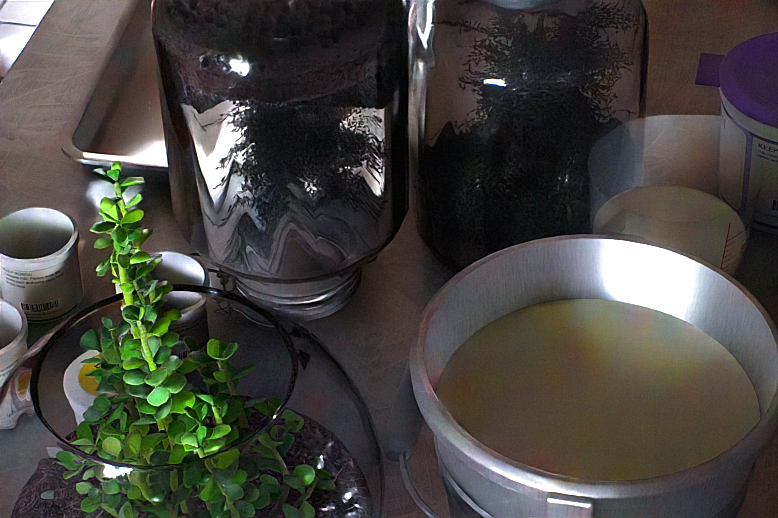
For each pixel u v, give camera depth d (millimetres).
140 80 1691
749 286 1472
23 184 1585
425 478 1328
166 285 1141
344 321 1451
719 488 1100
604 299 1239
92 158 1560
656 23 1746
